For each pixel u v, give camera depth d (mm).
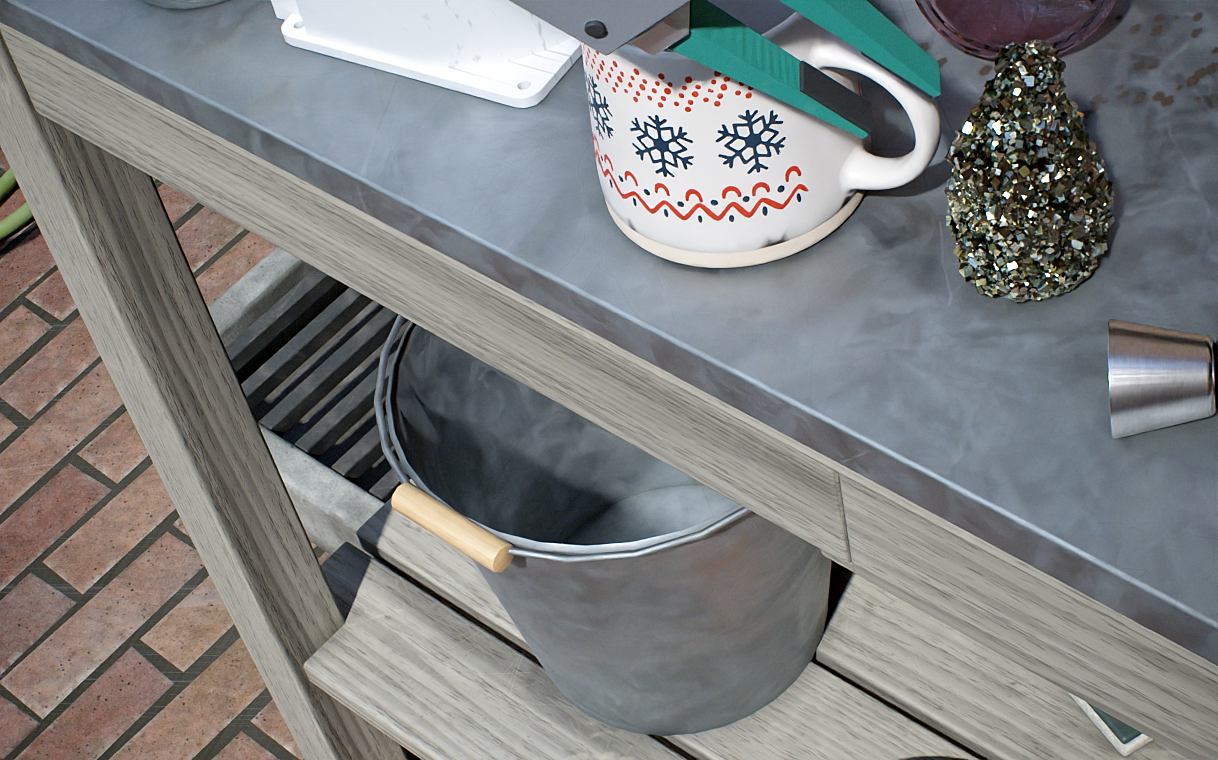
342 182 890
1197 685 749
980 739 1401
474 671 1508
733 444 872
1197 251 775
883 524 826
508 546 1248
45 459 2022
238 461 1400
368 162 883
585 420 1514
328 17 917
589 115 878
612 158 799
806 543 1339
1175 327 754
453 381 1417
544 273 826
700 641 1344
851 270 798
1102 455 724
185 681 1828
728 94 753
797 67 718
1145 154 811
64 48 998
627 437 932
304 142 898
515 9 882
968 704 1420
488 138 879
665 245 810
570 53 896
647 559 1255
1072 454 727
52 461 2019
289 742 1767
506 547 1247
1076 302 770
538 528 1524
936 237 802
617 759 1442
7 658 1874
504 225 845
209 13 968
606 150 801
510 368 965
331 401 1987
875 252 802
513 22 886
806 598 1392
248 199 1038
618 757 1443
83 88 1088
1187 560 691
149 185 1245
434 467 1382
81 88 1090
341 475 1836
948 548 805
